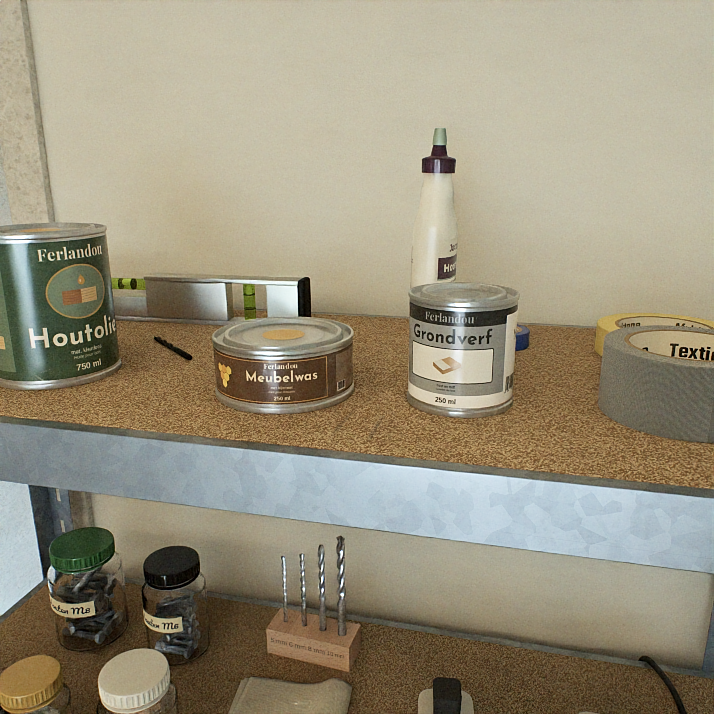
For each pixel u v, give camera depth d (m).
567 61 0.678
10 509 2.196
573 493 0.365
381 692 0.750
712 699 0.736
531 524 0.377
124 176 0.836
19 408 0.478
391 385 0.521
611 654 0.848
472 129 0.719
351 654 0.783
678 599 0.805
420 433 0.430
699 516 0.351
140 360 0.590
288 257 0.811
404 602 0.904
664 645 0.826
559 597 0.844
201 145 0.800
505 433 0.429
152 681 0.617
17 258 0.487
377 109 0.738
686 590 0.800
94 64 0.805
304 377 0.460
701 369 0.401
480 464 0.387
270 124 0.772
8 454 0.460
